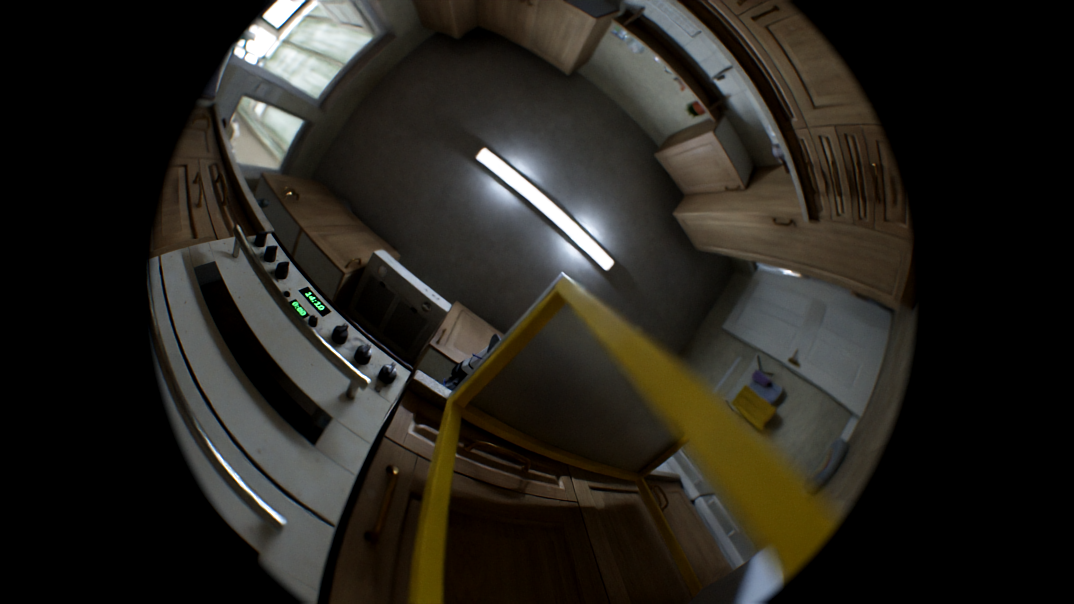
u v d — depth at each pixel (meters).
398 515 0.171
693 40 0.510
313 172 1.353
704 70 0.671
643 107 1.431
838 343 0.569
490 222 1.796
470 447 0.385
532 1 0.631
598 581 0.172
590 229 1.913
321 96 0.864
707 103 0.845
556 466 0.504
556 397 0.411
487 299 1.960
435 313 1.159
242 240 0.156
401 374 0.402
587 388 0.415
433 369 1.053
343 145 1.369
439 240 1.777
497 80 1.442
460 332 1.338
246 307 0.157
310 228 0.817
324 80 1.035
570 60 1.120
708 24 0.214
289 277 0.296
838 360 0.516
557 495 0.400
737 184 1.051
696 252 2.116
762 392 1.171
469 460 0.366
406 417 0.350
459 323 1.434
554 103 1.569
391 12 0.547
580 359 0.393
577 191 1.813
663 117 1.372
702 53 0.558
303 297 0.307
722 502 0.644
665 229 2.000
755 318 1.605
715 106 0.808
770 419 0.986
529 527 0.283
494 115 1.547
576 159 1.736
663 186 1.881
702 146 1.072
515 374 0.385
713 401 0.072
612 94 1.529
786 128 0.324
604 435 0.467
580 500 0.416
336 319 0.357
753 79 0.289
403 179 1.591
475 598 0.091
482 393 0.388
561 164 1.736
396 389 0.360
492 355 0.360
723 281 2.284
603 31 0.827
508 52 1.348
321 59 0.835
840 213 0.267
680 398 0.088
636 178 1.834
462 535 0.200
